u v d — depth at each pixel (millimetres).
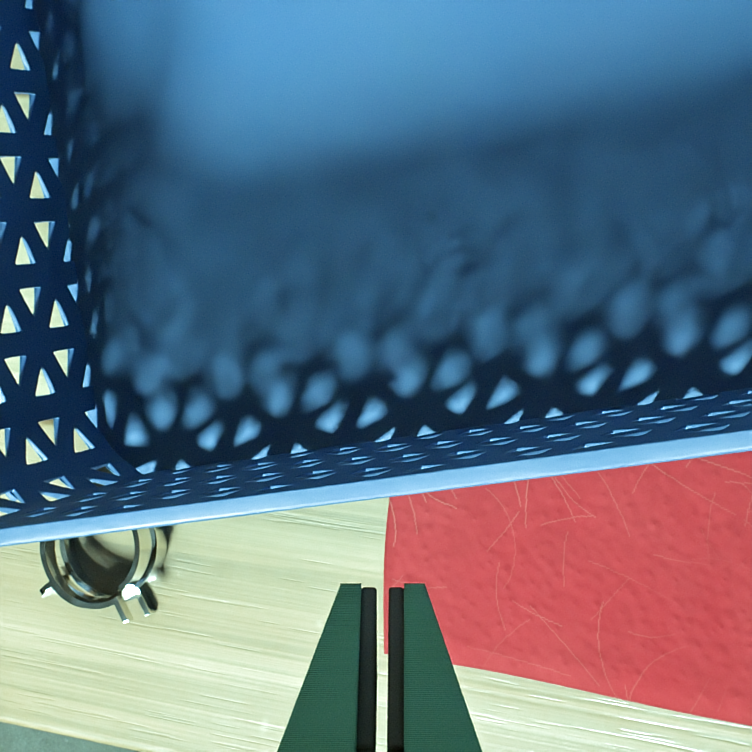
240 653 554
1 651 587
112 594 568
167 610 563
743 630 496
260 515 549
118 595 555
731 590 497
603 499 508
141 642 567
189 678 562
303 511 544
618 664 510
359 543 538
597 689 512
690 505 499
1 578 585
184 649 562
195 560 558
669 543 502
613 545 508
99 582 571
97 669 574
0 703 588
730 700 498
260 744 554
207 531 556
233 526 553
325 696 240
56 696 580
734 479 494
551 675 517
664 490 502
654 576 504
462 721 235
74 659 577
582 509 511
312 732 234
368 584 537
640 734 509
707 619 500
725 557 497
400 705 241
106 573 570
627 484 506
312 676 244
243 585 553
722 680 499
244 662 554
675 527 501
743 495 494
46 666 581
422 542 529
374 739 242
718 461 496
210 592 557
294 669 548
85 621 574
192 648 561
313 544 543
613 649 510
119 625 570
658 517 503
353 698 239
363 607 258
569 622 514
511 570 520
